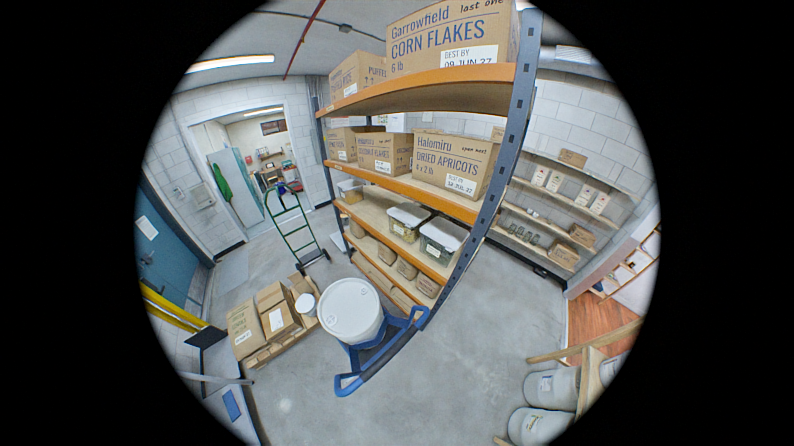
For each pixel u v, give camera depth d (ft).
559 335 3.022
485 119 4.627
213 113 2.944
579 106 2.015
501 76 0.563
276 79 4.146
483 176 1.250
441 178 1.628
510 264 5.991
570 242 3.992
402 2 1.414
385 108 2.364
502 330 3.709
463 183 1.451
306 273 5.587
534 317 3.819
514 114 0.649
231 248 6.133
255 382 2.086
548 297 4.329
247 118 9.214
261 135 11.432
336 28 2.184
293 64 3.637
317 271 5.719
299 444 1.185
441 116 5.861
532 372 2.415
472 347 3.440
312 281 5.121
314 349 3.321
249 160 11.579
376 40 3.087
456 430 1.688
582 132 2.336
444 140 1.365
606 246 2.722
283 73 4.102
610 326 2.368
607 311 2.899
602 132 1.827
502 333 3.628
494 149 1.139
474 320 4.139
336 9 1.451
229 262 5.456
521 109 0.602
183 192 3.187
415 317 3.864
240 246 6.553
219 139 6.434
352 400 2.347
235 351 1.989
